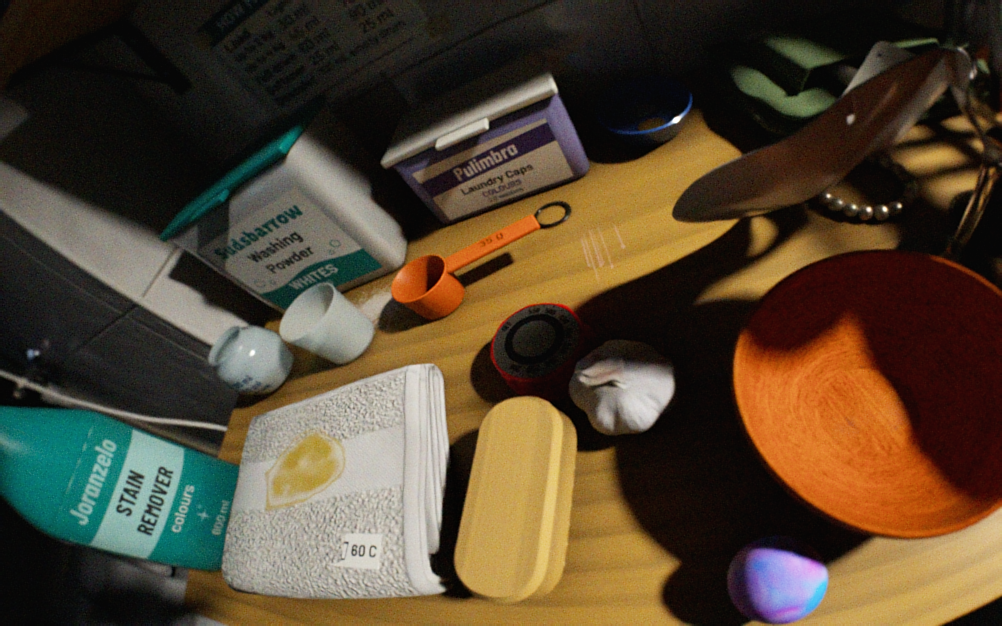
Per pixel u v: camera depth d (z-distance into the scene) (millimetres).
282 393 346
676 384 169
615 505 172
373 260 363
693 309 215
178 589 293
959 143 176
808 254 198
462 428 237
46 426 174
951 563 86
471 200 356
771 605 97
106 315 356
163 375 468
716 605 126
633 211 283
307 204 308
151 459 223
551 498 153
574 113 419
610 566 155
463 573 146
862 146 127
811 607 93
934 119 195
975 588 72
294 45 344
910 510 93
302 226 326
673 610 132
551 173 329
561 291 269
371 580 163
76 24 212
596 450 193
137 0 270
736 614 120
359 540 176
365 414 226
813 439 138
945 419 111
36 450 161
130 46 312
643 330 222
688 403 185
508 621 157
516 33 348
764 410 144
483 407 240
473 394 250
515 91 288
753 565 109
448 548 184
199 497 241
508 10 330
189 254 408
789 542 110
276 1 306
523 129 296
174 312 371
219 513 249
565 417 190
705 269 226
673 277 234
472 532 156
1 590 543
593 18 334
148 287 353
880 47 164
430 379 252
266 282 379
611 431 174
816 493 113
